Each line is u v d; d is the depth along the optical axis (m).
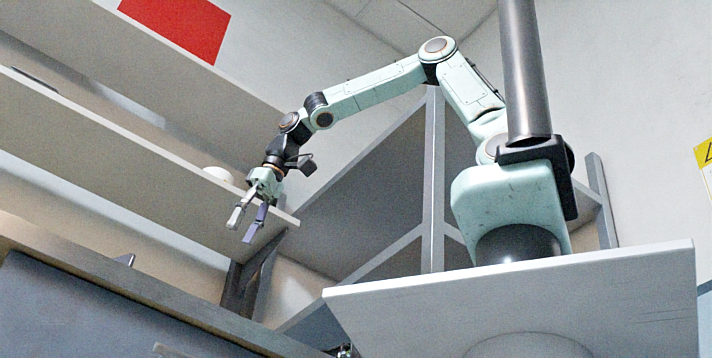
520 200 0.806
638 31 2.063
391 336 0.748
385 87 1.183
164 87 1.917
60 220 1.714
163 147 2.021
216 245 1.847
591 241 1.823
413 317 0.717
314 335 1.648
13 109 1.551
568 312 0.686
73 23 1.789
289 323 1.647
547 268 0.639
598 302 0.670
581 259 0.632
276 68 2.513
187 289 1.827
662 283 0.640
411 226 1.922
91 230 1.750
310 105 1.202
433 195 1.375
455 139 1.674
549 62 2.375
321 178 2.355
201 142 2.118
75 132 1.586
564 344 0.712
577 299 0.669
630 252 0.619
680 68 1.850
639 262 0.621
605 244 1.717
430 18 2.947
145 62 1.860
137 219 1.845
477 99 1.052
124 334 0.853
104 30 1.796
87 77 1.988
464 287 0.672
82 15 1.768
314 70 2.642
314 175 2.342
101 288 0.866
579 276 0.643
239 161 2.171
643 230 1.697
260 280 1.931
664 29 1.973
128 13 1.875
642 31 2.048
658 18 2.017
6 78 1.486
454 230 1.360
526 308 0.688
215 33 2.044
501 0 1.024
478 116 1.020
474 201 0.815
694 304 0.658
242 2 2.593
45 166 1.680
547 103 0.867
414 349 0.763
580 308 0.679
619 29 2.143
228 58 2.387
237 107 1.946
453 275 0.669
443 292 0.681
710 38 1.811
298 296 2.035
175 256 1.857
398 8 2.926
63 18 1.780
